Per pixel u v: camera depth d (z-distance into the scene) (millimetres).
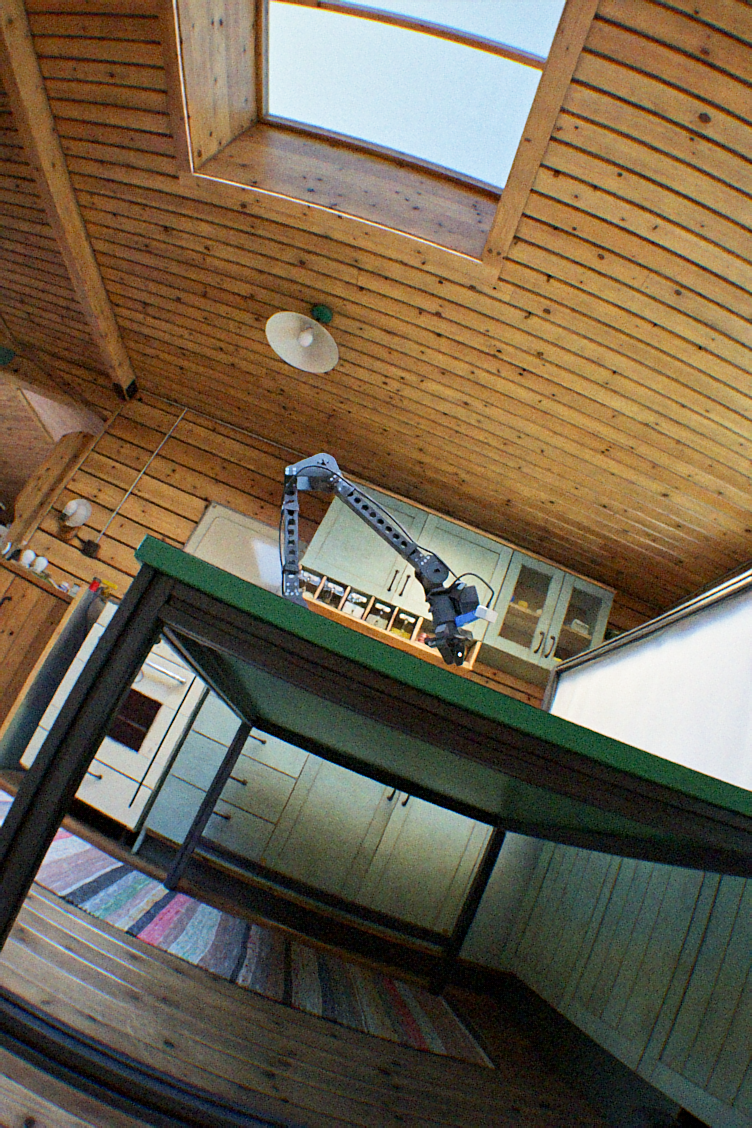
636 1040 948
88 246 2291
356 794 2055
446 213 1784
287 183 1770
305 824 1990
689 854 912
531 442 2396
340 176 1816
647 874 1291
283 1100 709
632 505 2463
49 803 458
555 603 2742
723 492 2128
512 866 1989
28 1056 358
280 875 1718
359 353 2341
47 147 1757
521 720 542
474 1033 1336
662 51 956
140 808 1939
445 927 1874
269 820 1973
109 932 1107
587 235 1479
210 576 556
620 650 1755
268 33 1616
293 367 2598
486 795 1307
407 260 1826
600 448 2243
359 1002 1322
